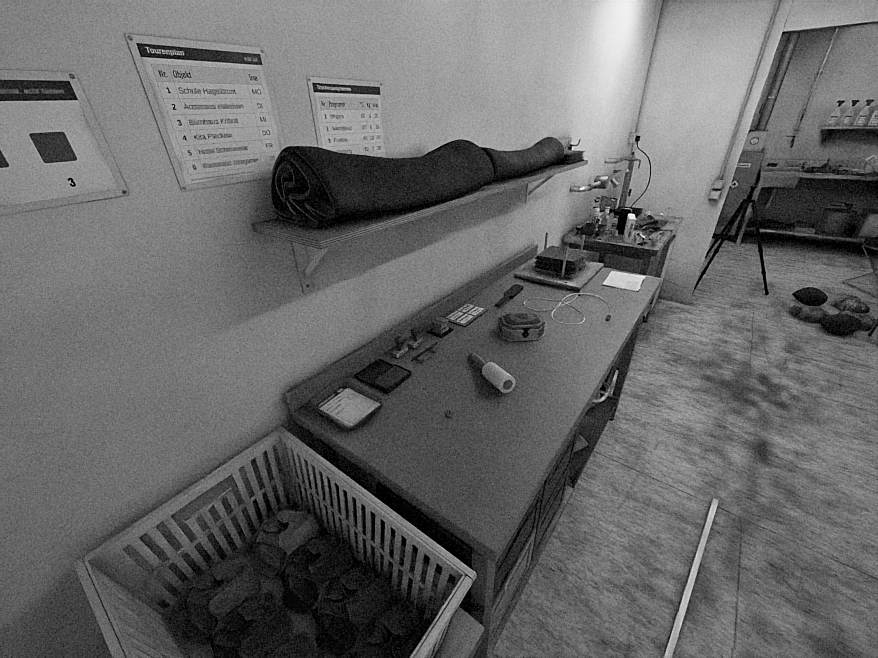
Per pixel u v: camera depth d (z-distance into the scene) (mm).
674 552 1503
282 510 973
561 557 1499
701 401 2277
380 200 763
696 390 2368
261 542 923
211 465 888
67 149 552
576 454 1721
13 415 589
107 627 601
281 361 963
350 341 1142
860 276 3565
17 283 552
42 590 687
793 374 2482
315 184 676
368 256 1101
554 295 1609
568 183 2228
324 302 1020
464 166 984
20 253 546
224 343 829
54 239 570
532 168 1293
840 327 2831
